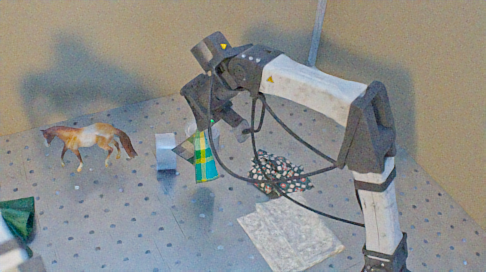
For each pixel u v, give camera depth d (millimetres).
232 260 1016
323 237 1057
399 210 1158
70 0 1124
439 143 1204
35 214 1063
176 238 1050
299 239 1052
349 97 722
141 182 1173
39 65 1190
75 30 1181
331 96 743
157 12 1265
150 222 1079
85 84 1295
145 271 976
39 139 1263
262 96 864
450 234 1104
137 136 1304
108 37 1241
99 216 1079
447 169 1197
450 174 1190
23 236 991
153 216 1093
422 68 1196
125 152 1252
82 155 1230
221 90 893
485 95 1027
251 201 1153
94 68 1278
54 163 1198
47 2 1097
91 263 977
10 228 960
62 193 1122
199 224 1086
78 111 1338
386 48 1303
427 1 1117
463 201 1165
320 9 1505
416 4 1154
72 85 1276
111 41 1253
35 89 1226
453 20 1058
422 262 1036
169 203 1128
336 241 1054
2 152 1211
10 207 1058
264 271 999
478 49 1013
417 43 1189
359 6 1359
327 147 1326
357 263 1028
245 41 1470
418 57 1199
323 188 1202
